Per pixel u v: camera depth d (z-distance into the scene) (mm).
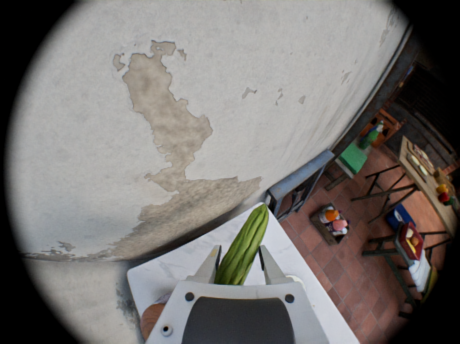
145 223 196
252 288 63
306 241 952
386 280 595
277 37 76
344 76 166
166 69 63
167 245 401
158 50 52
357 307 541
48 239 73
